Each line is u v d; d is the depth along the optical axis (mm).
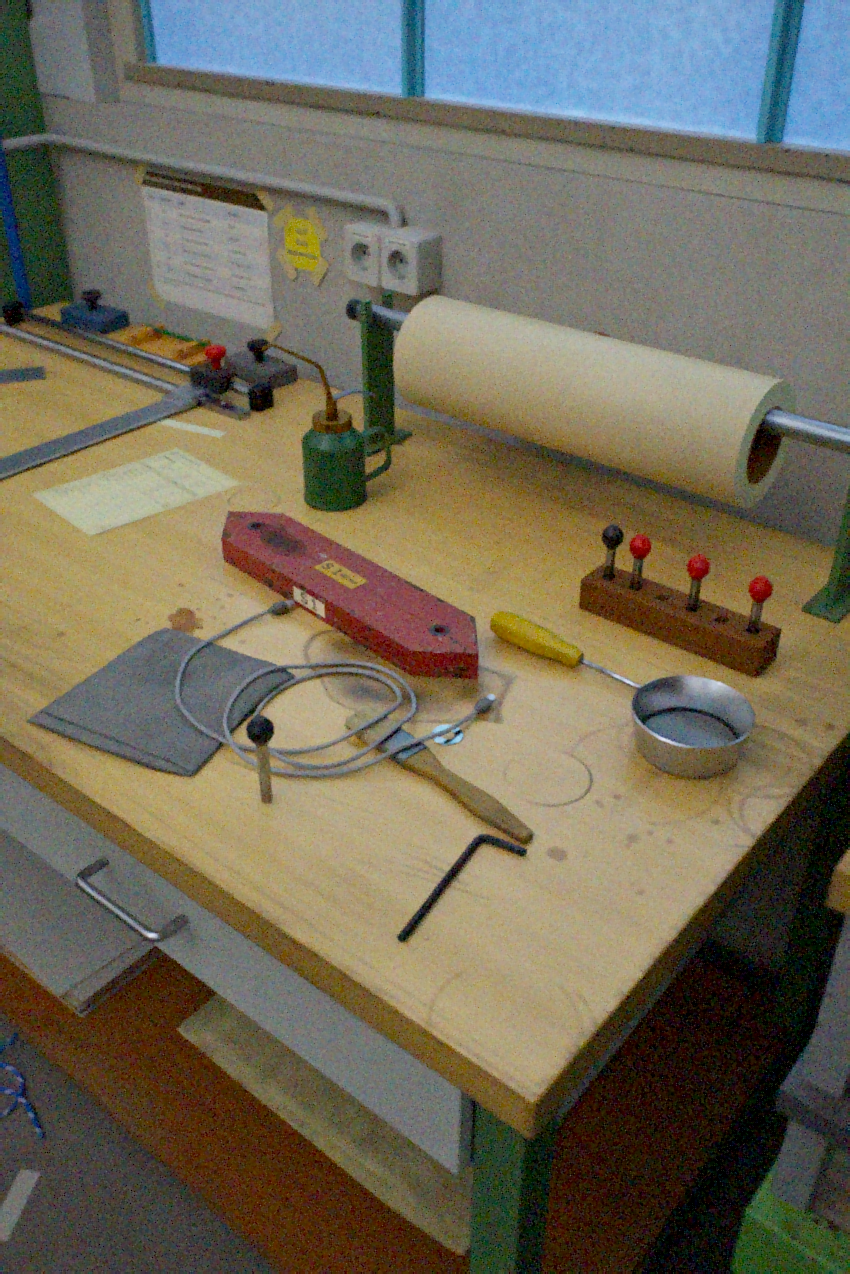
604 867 875
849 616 1179
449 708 1045
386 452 1411
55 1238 1545
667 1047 1543
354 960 798
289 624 1164
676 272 1353
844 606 1184
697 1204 1588
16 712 1038
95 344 1880
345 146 1592
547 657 1115
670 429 1173
